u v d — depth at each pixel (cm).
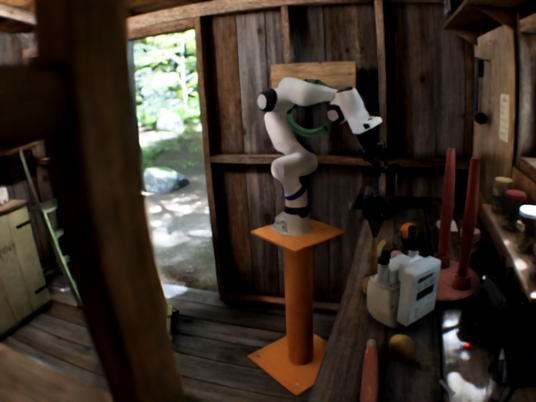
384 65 206.6
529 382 71.1
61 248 343.2
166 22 238.6
